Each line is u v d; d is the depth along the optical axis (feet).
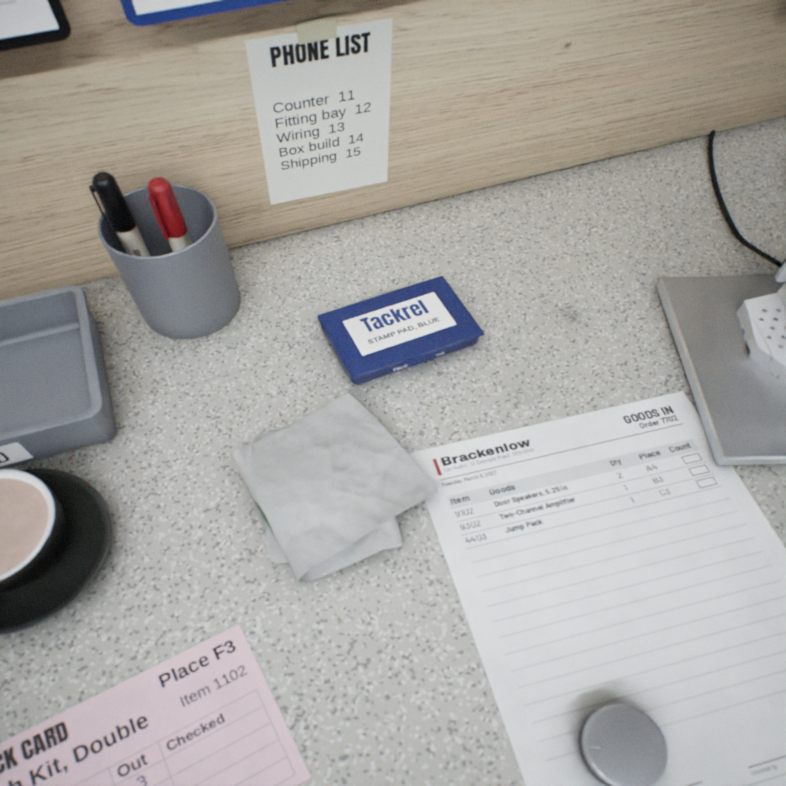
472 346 1.792
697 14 1.849
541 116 1.969
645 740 1.203
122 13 1.374
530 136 2.020
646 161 2.212
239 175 1.794
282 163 1.805
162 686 1.327
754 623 1.381
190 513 1.534
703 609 1.398
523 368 1.750
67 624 1.398
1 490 1.387
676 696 1.306
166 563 1.469
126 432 1.656
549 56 1.804
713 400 1.637
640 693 1.310
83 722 1.293
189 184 1.767
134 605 1.419
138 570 1.461
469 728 1.280
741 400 1.636
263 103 1.642
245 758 1.255
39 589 1.415
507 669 1.337
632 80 1.969
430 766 1.246
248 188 1.839
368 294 1.900
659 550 1.470
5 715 1.303
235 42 1.499
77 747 1.269
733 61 2.037
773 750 1.252
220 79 1.558
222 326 1.833
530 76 1.838
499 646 1.362
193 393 1.719
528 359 1.766
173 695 1.318
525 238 2.018
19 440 1.522
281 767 1.247
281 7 1.468
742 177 2.161
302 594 1.427
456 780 1.233
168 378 1.746
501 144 2.008
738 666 1.335
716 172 2.177
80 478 1.523
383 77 1.690
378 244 2.011
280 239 2.028
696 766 1.239
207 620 1.399
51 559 1.356
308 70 1.609
